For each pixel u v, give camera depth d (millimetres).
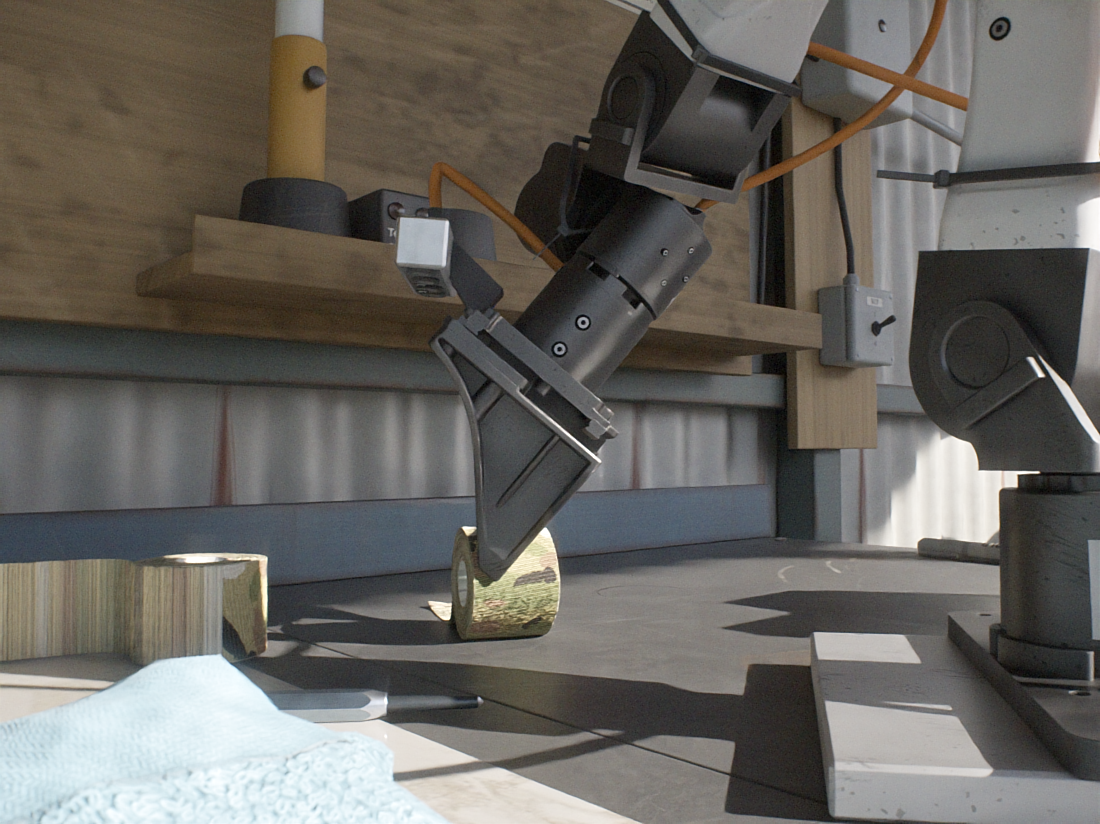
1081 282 297
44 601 437
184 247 646
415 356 816
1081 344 298
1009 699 302
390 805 126
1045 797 237
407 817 125
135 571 426
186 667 135
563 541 882
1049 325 305
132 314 622
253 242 571
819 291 1174
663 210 491
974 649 359
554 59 878
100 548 616
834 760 251
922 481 1494
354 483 835
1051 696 274
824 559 860
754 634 509
